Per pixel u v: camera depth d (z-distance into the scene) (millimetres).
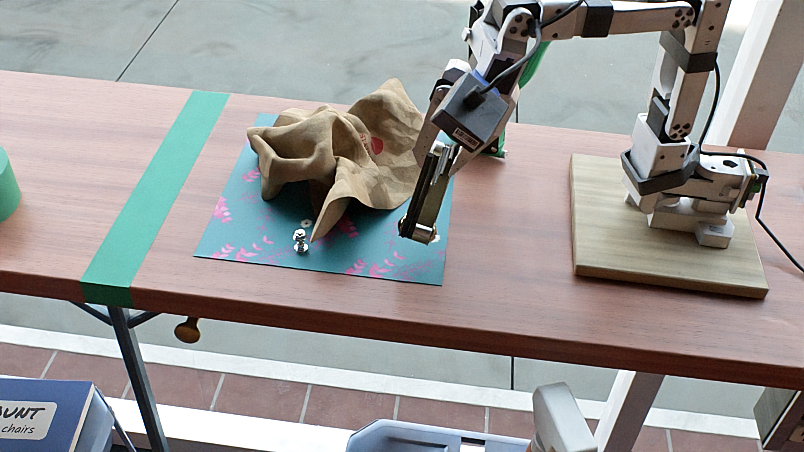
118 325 1197
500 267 755
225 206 802
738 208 817
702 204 770
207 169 848
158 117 918
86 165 844
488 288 734
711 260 755
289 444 1586
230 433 1598
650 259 752
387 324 703
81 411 953
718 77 732
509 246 778
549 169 876
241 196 815
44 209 788
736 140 957
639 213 803
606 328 703
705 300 734
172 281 722
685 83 659
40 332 1841
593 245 763
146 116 918
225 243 761
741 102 926
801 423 808
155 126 904
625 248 762
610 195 823
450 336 704
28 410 949
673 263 749
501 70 610
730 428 1727
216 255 748
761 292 732
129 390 1736
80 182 822
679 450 1684
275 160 772
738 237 782
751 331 708
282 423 1622
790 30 854
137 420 1610
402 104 858
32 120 902
